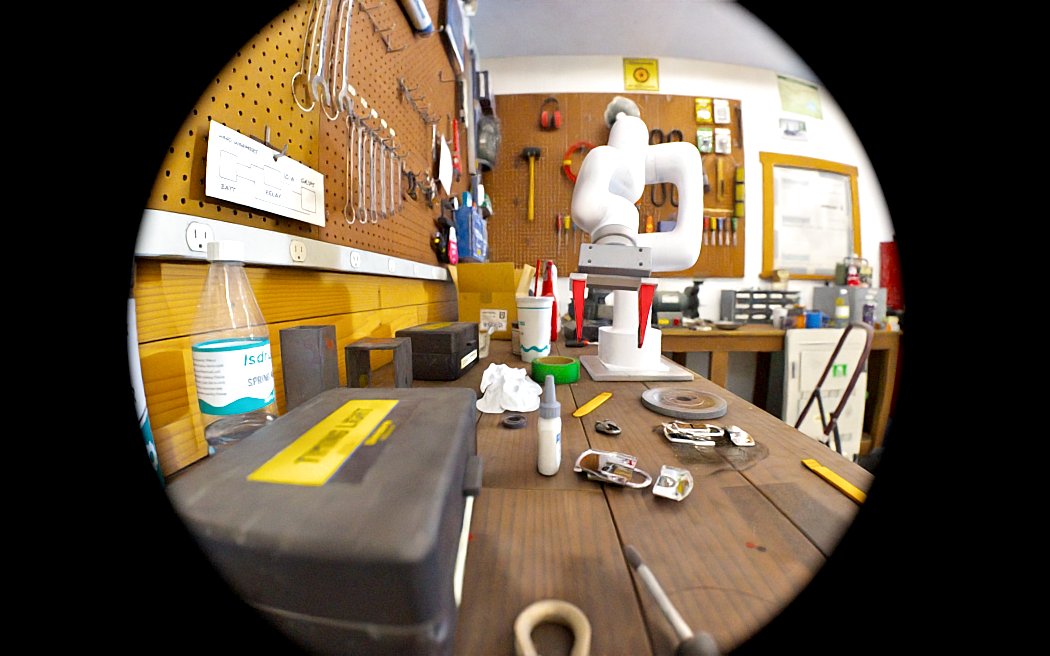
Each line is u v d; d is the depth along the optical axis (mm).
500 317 1214
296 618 116
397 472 171
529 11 1713
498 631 162
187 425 306
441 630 126
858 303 1741
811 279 2153
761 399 2217
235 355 269
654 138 2111
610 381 660
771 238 2130
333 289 595
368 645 118
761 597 165
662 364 721
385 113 771
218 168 321
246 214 389
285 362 386
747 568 192
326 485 155
